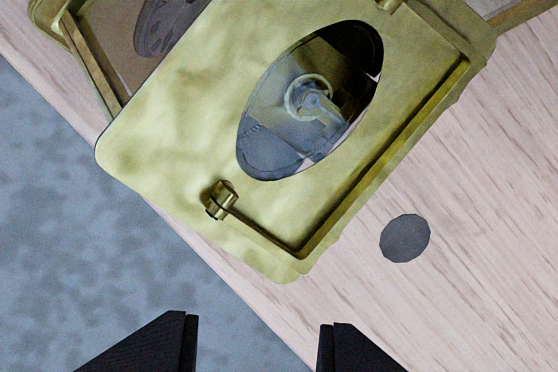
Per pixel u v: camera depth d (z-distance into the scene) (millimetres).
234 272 446
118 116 298
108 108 318
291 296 457
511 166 463
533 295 490
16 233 1415
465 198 463
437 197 459
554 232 481
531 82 451
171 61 297
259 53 303
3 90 1345
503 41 441
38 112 1366
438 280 474
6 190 1391
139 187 307
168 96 300
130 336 197
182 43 296
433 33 314
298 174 319
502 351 497
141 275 1483
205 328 1538
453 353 490
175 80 299
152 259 1479
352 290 464
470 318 486
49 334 1478
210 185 313
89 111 406
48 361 1491
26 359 1482
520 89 451
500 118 454
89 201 1425
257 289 452
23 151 1379
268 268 327
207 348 1550
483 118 451
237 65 302
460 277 476
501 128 455
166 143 305
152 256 1477
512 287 486
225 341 1554
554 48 449
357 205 321
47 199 1409
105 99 322
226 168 312
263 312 457
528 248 480
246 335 1559
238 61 302
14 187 1392
